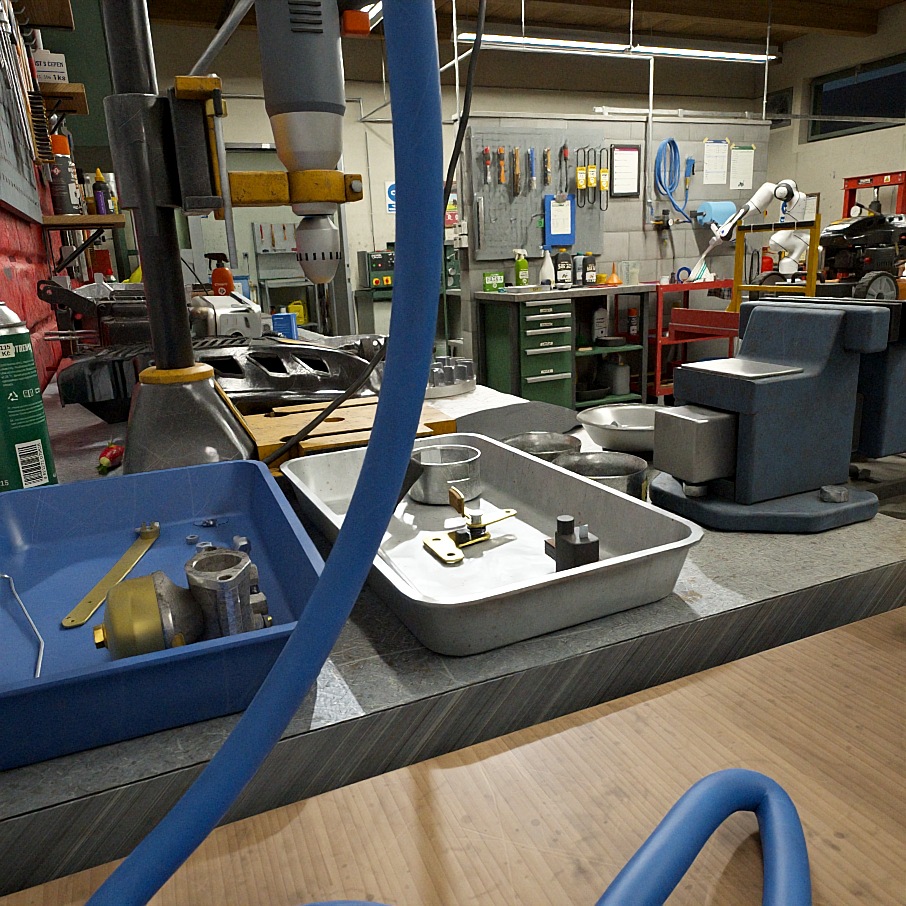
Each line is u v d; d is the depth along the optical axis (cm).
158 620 35.5
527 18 660.5
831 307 54.9
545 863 25.4
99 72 251.3
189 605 37.1
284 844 26.8
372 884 24.9
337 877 25.3
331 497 64.6
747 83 818.6
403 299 21.5
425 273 21.3
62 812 29.6
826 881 24.2
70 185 196.5
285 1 63.3
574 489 54.8
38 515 56.6
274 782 33.1
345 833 27.2
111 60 62.2
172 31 590.5
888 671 35.6
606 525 51.3
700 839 23.0
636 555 40.5
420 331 21.8
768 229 296.1
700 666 42.4
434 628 37.7
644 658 40.5
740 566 48.0
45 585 49.5
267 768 32.8
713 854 25.5
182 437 65.6
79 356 85.4
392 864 25.7
